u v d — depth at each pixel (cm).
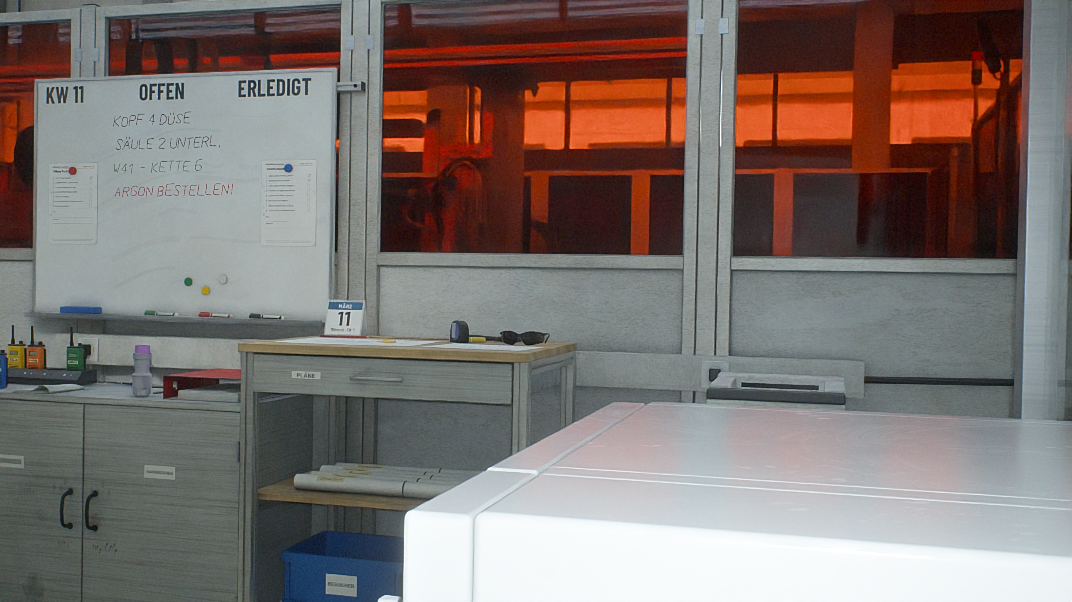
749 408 84.1
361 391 299.1
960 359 320.1
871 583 40.0
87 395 344.4
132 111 388.1
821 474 54.8
